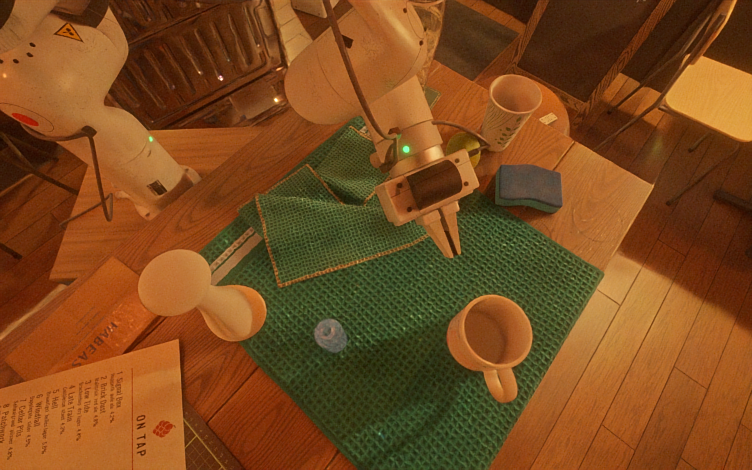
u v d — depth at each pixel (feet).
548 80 6.014
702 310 4.930
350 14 0.930
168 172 1.904
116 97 4.378
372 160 1.400
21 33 1.118
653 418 4.364
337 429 1.422
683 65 4.129
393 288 1.667
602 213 1.856
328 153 1.956
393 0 0.857
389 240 1.755
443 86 2.223
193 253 1.072
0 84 1.206
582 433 4.290
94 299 1.629
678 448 4.233
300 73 1.040
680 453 4.212
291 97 1.086
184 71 4.649
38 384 1.472
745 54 5.472
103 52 1.424
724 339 4.769
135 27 3.933
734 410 4.410
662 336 4.777
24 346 1.540
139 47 4.101
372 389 1.484
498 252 1.748
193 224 1.807
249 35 4.868
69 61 1.312
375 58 0.920
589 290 1.669
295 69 1.053
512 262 1.726
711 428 4.325
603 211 1.861
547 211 1.841
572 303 1.639
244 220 1.808
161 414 1.433
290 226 1.719
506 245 1.764
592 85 5.634
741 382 4.546
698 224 5.490
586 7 5.080
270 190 1.872
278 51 5.411
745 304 4.971
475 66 6.860
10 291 4.952
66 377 1.484
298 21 7.388
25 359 1.518
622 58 5.152
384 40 0.871
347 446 1.398
